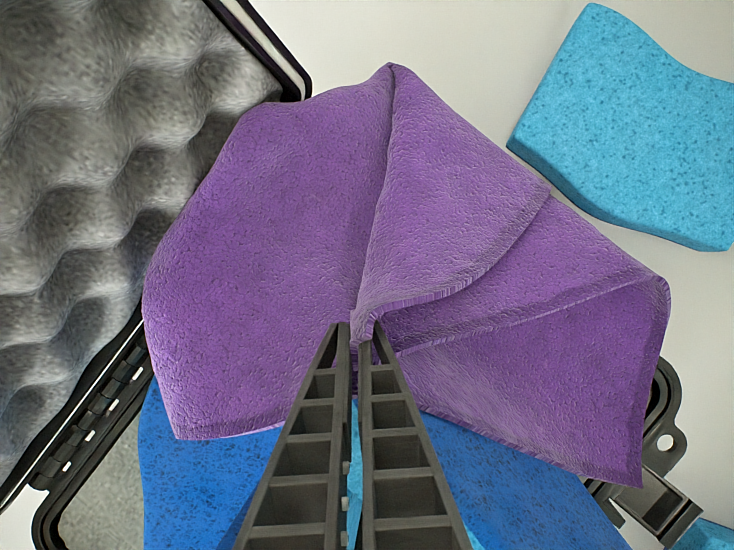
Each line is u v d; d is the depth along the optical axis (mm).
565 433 219
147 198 195
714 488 285
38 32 134
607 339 222
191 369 188
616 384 224
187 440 207
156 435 205
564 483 206
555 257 207
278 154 201
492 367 220
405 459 133
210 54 179
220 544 154
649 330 218
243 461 212
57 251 176
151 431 204
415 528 108
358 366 154
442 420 185
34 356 204
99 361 227
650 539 288
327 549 105
